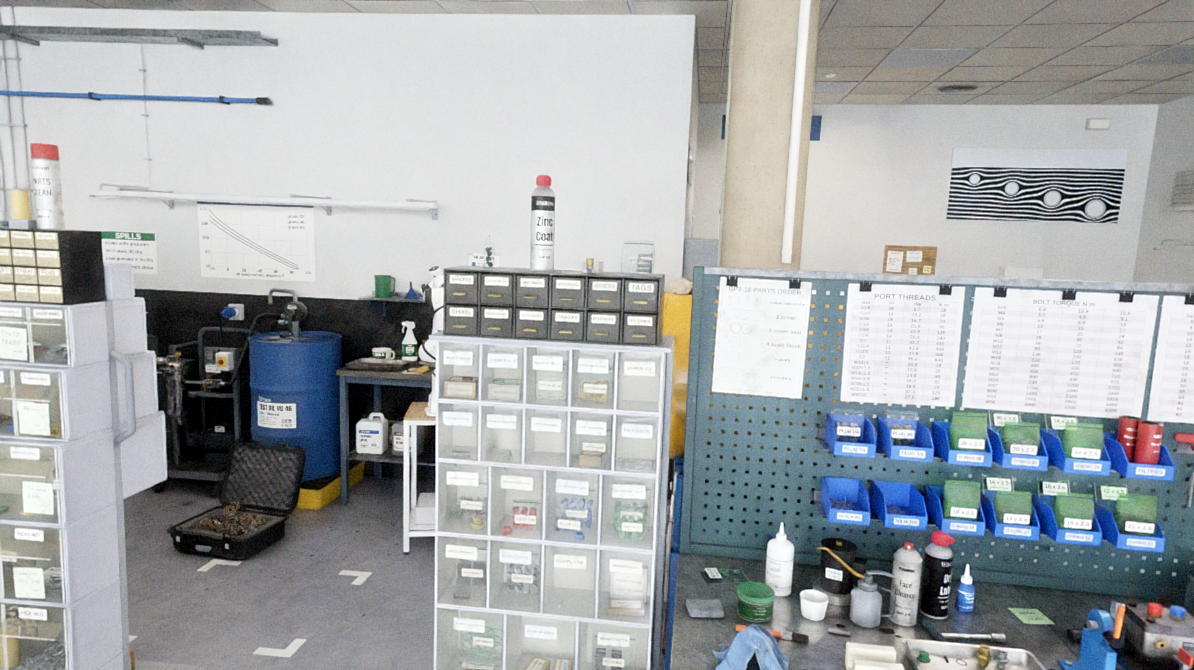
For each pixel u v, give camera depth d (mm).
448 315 1984
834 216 8016
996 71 6170
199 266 5476
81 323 2246
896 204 7920
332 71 5154
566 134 5005
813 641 1792
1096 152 7587
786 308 2124
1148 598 2098
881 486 2151
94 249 2301
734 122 3511
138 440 2494
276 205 5330
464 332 1985
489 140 5078
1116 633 1579
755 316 2138
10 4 5322
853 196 7964
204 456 5452
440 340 1989
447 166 5140
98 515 2346
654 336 1921
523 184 5088
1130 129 7549
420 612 3629
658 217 5001
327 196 5275
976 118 7711
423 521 4292
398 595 3786
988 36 5134
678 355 2345
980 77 6407
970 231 7863
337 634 3420
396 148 5169
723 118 6297
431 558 4210
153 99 5274
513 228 5139
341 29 5106
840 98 7526
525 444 2009
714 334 2163
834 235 8043
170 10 5243
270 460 4540
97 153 5457
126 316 2414
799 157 3457
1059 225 7748
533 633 2066
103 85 5380
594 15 4879
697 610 1875
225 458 5314
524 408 1985
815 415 2157
